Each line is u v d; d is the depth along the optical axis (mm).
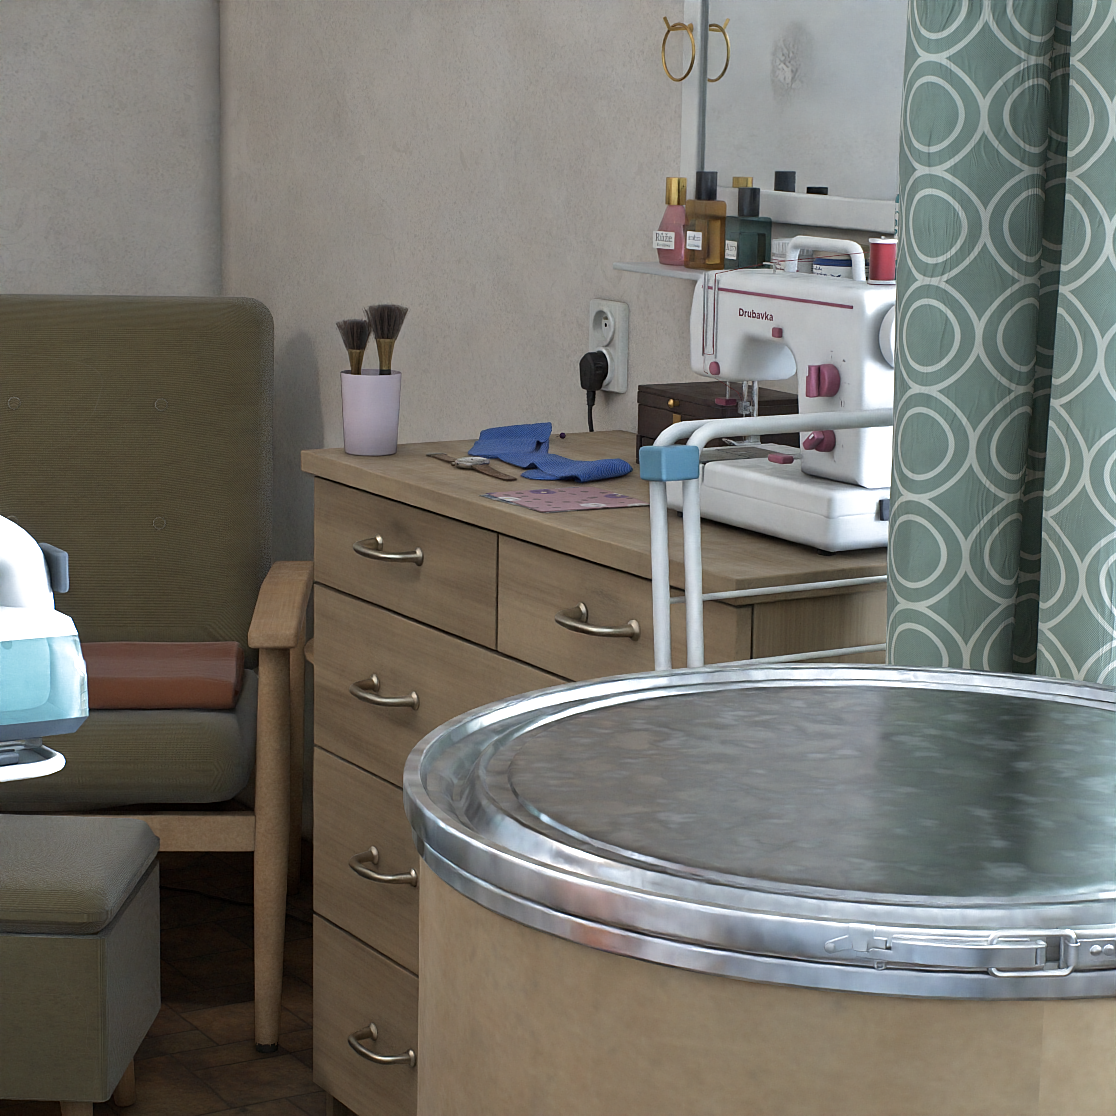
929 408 2195
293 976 3871
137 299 4085
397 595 3005
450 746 1611
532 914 1358
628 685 1766
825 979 1274
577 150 3472
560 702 1727
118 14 4298
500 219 3656
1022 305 2205
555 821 1434
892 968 1267
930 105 2163
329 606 3157
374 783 3091
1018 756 1587
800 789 1505
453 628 2898
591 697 1744
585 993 1344
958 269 2179
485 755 1567
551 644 2721
